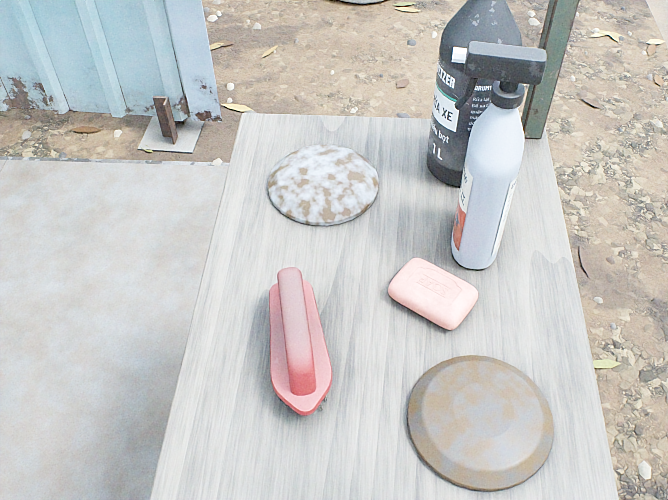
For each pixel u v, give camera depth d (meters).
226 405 0.698
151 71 2.007
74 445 1.487
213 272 0.810
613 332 1.666
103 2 1.841
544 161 0.927
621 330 1.669
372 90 2.304
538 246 0.829
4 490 1.421
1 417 1.531
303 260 0.820
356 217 0.864
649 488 1.412
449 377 0.690
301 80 2.347
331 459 0.659
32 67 2.045
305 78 2.354
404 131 0.971
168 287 1.767
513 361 0.726
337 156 0.902
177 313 1.714
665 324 1.678
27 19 1.890
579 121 2.187
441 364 0.712
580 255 1.819
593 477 0.642
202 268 1.806
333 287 0.794
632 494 1.405
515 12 2.616
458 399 0.670
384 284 0.795
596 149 2.099
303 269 0.811
